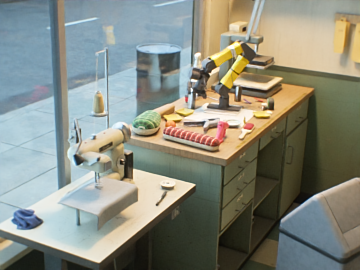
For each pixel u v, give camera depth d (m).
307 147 4.180
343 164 4.090
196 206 2.935
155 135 3.032
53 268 2.339
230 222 3.068
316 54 3.946
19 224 2.382
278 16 3.992
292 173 3.961
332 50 3.887
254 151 3.174
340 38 3.778
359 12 3.732
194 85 3.386
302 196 4.313
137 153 3.012
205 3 3.864
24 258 2.626
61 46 2.629
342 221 2.529
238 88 3.605
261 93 3.719
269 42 4.078
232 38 3.812
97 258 2.172
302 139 4.029
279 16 3.988
